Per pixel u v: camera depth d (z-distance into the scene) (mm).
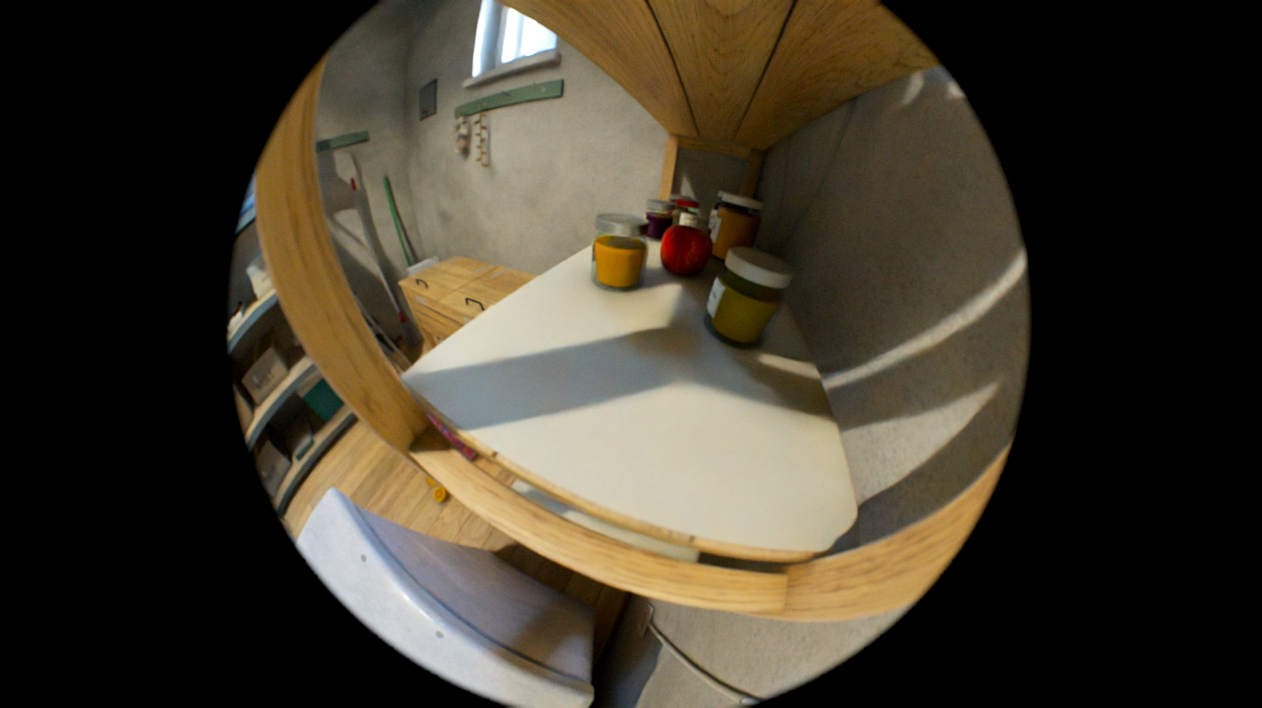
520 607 268
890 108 98
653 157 787
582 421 130
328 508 124
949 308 69
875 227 151
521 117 824
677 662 126
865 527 79
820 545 70
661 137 737
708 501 97
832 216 234
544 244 1161
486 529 709
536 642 154
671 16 108
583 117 768
